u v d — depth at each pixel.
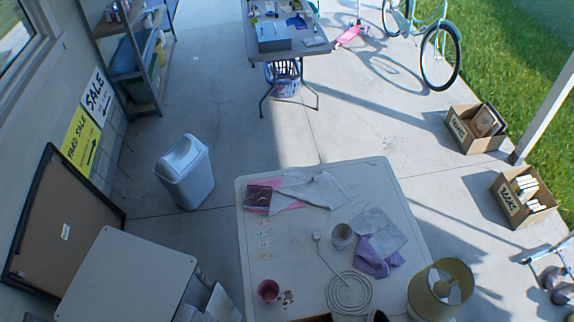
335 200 1.388
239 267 1.954
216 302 1.095
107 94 2.392
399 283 1.137
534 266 1.817
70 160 1.777
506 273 1.813
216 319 1.106
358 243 1.234
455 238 2.016
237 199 1.410
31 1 1.448
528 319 1.594
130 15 2.323
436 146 2.562
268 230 1.307
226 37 3.833
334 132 2.695
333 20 4.052
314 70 3.292
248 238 1.285
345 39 3.581
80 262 1.596
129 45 2.784
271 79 3.189
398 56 3.457
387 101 2.944
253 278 1.174
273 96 3.030
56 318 0.915
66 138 1.780
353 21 3.819
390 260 1.184
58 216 1.522
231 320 1.324
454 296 1.758
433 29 2.844
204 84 3.201
